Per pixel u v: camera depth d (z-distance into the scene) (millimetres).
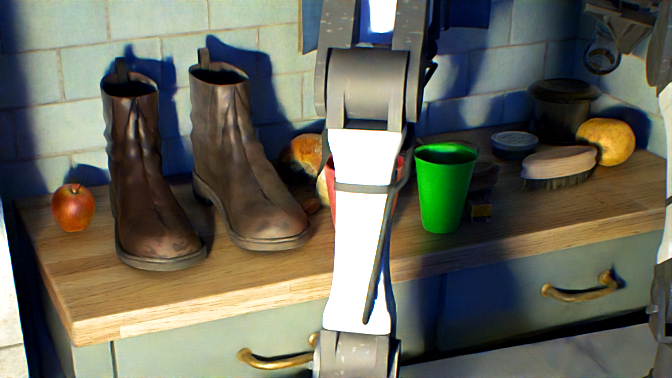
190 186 1523
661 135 1603
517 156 1594
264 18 1521
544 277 1413
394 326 989
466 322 1397
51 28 1412
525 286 1407
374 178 891
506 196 1463
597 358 1198
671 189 1102
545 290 1419
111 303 1193
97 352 1211
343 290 943
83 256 1310
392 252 1303
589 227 1378
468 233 1351
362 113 875
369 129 878
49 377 1597
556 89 1638
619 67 1662
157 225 1261
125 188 1317
